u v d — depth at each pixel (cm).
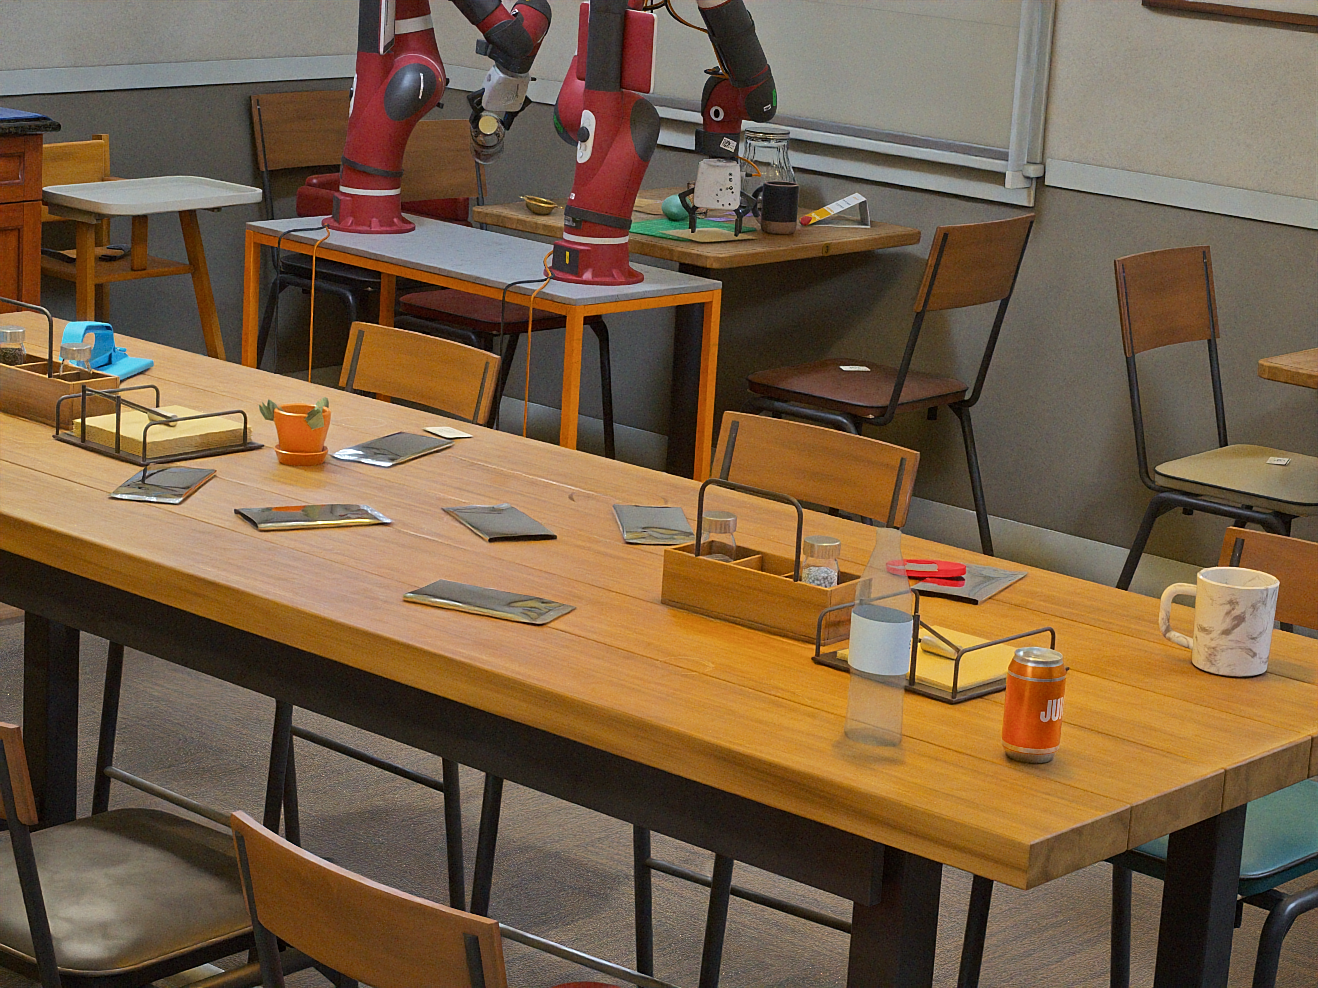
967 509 751.3
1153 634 340.9
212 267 832.2
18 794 295.3
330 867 262.2
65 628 468.5
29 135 716.4
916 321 678.2
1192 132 697.1
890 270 756.8
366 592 338.3
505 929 430.1
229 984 315.5
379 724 332.4
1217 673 326.6
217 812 468.2
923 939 298.0
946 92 734.5
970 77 729.5
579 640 325.3
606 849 535.9
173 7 805.1
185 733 582.9
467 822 544.9
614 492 390.0
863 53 748.7
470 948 253.2
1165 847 358.9
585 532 369.5
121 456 390.3
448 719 325.4
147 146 807.6
